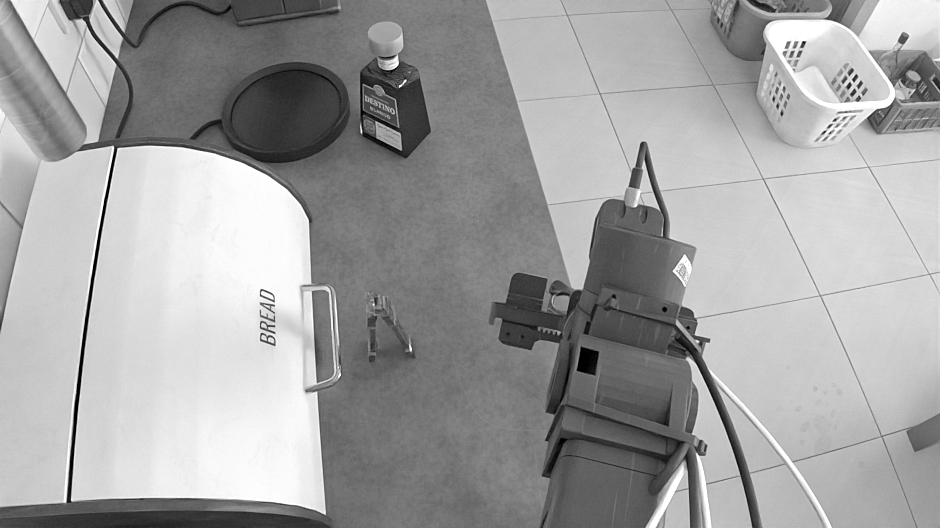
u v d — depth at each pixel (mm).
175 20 990
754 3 2373
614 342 330
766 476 1531
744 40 2272
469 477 633
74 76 781
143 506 439
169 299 539
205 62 936
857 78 2252
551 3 2481
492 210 809
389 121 801
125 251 549
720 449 1567
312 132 845
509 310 492
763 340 1735
